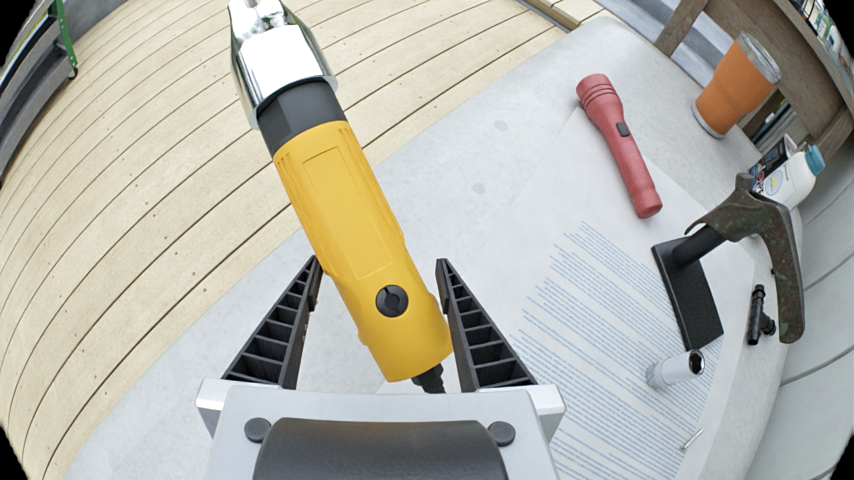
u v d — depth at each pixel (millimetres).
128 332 747
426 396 86
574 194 373
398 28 1304
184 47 1137
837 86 297
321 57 173
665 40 617
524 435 78
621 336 320
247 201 940
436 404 85
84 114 959
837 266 377
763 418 310
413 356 168
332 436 55
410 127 1113
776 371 338
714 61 1562
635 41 542
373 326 169
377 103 1133
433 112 1152
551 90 433
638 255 358
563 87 440
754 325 337
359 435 56
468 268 323
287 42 161
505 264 330
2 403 441
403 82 1186
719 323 334
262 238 909
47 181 833
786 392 371
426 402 85
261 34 157
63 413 595
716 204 417
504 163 373
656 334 327
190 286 828
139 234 849
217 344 266
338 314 291
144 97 1023
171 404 237
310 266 179
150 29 1168
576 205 368
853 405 156
